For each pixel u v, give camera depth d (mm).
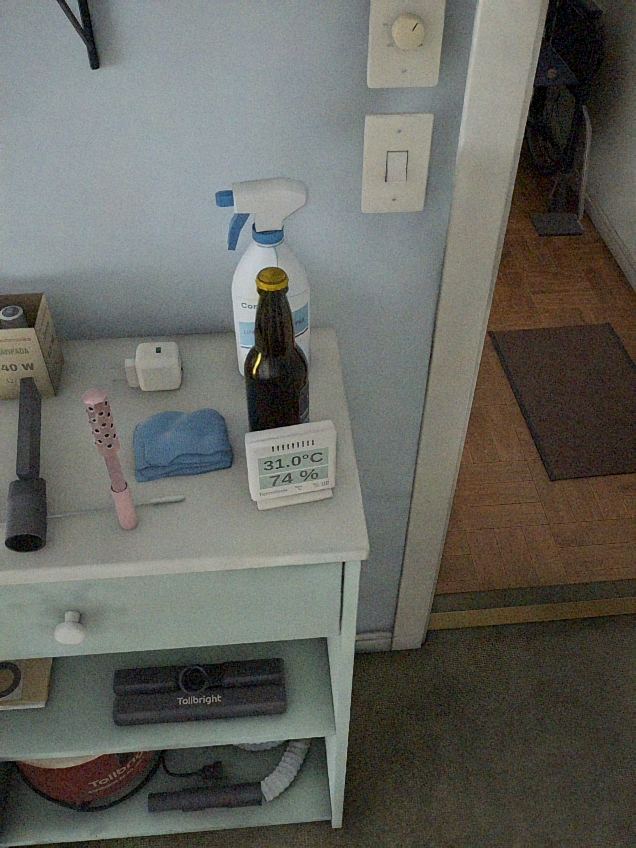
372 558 1464
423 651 1700
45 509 797
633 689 1640
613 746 1556
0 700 1147
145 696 1144
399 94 846
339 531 813
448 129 880
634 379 2301
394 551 1455
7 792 1431
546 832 1444
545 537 1912
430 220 962
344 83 833
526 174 3148
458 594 1805
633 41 2517
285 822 1409
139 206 913
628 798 1486
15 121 829
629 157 2603
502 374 2320
